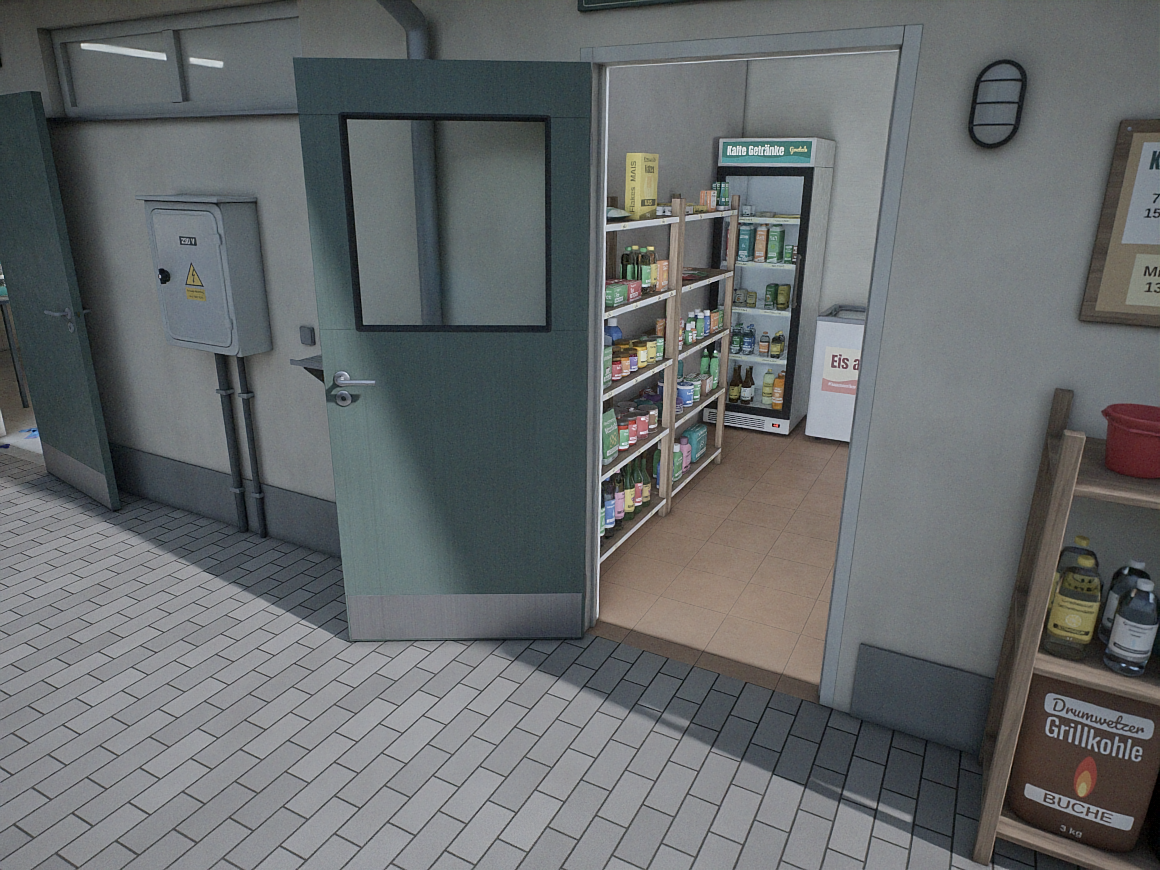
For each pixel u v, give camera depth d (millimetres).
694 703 2660
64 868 2008
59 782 2289
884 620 2470
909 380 2237
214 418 3807
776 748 2455
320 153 2424
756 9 2160
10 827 2131
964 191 2043
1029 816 2014
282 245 3269
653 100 4131
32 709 2596
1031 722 1971
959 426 2207
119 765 2356
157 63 3450
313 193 2461
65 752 2406
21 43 3719
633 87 3900
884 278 2194
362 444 2730
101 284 3944
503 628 2982
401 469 2764
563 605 2959
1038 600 1799
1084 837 1956
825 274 5530
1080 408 2054
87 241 3901
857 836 2131
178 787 2275
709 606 3258
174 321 3465
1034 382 2088
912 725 2507
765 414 5364
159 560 3593
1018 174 1977
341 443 2726
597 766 2372
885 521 2382
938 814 2207
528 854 2064
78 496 4284
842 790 2290
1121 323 1944
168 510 4120
